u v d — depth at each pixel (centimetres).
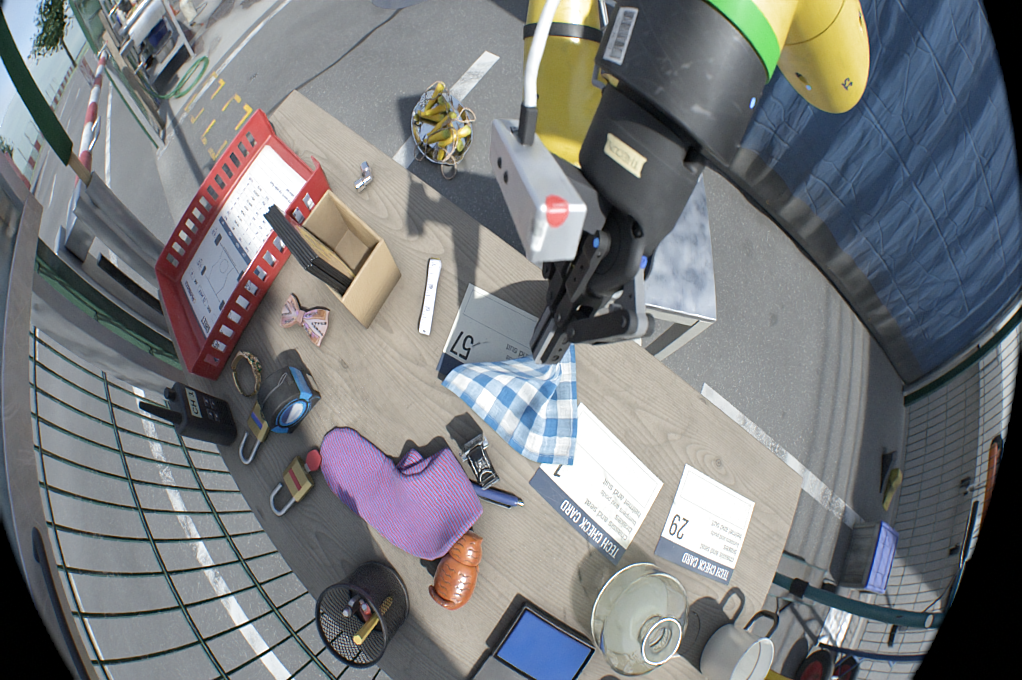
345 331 43.7
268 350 42.5
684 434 37.5
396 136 159.2
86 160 41.8
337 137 56.7
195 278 46.3
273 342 43.0
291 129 58.6
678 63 12.9
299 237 31.5
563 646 27.6
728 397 109.9
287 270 47.2
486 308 44.5
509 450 38.1
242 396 39.8
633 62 14.4
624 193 17.1
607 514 34.6
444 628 29.9
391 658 27.9
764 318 120.5
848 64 11.9
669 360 117.1
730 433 36.8
